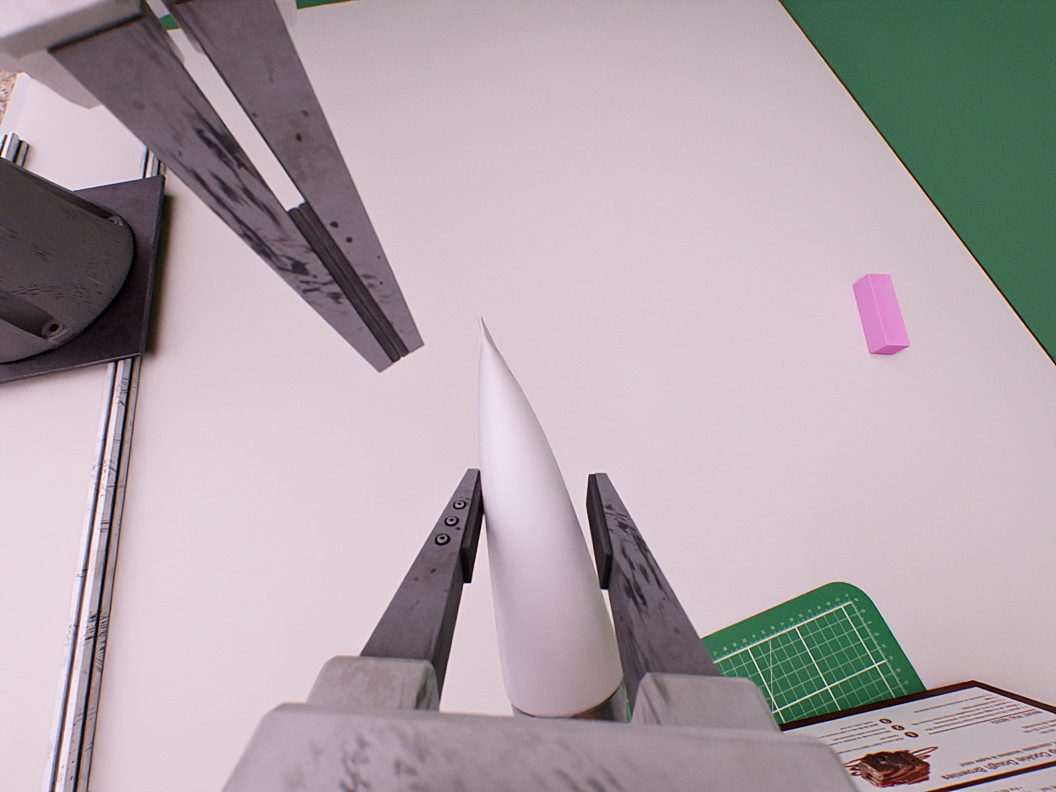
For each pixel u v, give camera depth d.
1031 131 0.422
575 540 0.105
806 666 0.348
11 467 0.432
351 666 0.064
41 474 0.428
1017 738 0.266
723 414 0.431
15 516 0.414
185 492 0.417
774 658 0.351
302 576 0.386
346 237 0.070
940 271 0.486
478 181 0.556
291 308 0.492
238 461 0.427
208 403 0.452
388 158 0.576
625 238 0.516
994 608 0.361
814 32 0.631
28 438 0.443
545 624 0.097
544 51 0.650
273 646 0.366
